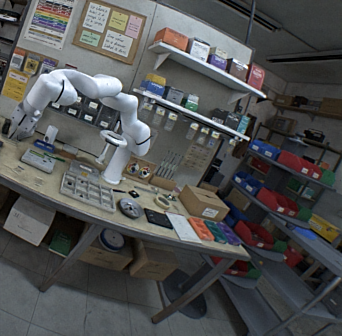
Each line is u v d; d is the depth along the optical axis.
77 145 1.269
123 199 0.751
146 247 0.838
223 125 0.796
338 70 0.819
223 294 0.659
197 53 0.834
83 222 1.234
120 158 0.902
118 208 0.702
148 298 0.729
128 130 0.833
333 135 0.898
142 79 1.110
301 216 0.382
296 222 0.362
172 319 0.560
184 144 1.033
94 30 1.176
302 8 0.724
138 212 0.687
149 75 1.004
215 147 0.952
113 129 1.188
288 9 0.844
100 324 0.576
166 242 0.528
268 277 0.435
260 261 0.548
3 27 3.462
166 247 0.836
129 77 1.136
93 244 0.874
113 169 0.918
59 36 1.255
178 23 1.002
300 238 0.393
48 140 1.188
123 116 0.835
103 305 0.697
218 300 0.622
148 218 0.641
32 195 0.692
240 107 2.124
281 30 1.101
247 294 0.539
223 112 0.828
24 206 1.012
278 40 1.253
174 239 0.525
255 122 2.092
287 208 0.419
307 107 1.268
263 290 0.601
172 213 0.702
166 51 0.926
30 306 0.658
